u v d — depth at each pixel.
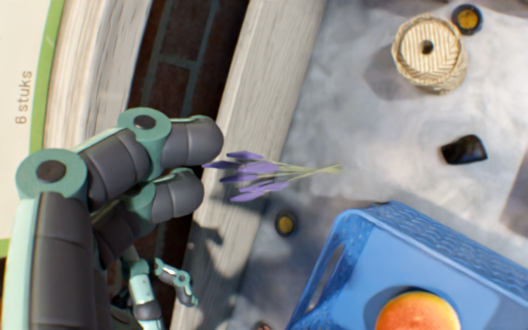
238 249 0.476
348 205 0.400
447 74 0.262
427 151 0.336
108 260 0.065
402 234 0.248
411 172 0.349
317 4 0.387
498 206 0.287
